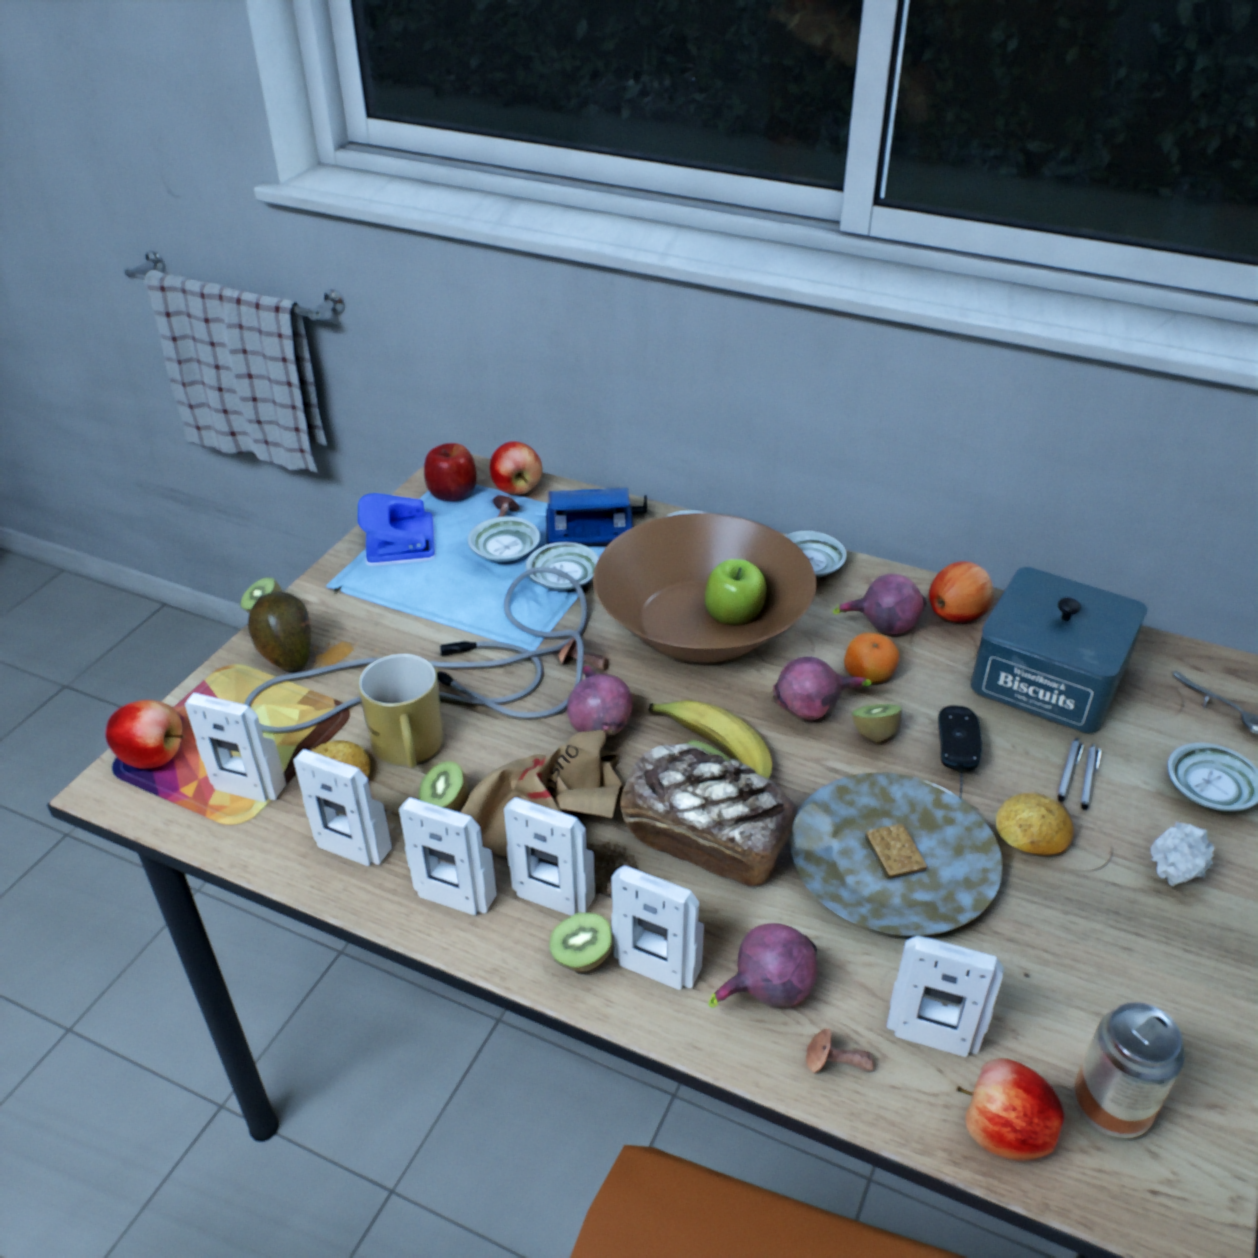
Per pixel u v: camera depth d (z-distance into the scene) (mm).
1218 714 1404
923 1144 1015
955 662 1476
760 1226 1254
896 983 1058
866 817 1281
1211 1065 1068
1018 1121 963
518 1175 1754
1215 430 1530
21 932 2083
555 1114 1825
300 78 1914
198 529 2565
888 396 1697
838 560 1610
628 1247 1235
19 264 2317
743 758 1318
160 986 1999
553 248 1752
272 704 1426
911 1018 1067
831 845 1251
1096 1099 995
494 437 2056
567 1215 1710
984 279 1643
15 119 2101
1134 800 1304
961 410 1662
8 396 2578
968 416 1663
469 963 1154
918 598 1482
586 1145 1787
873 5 1511
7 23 1984
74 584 2826
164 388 2347
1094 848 1255
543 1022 1124
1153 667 1467
